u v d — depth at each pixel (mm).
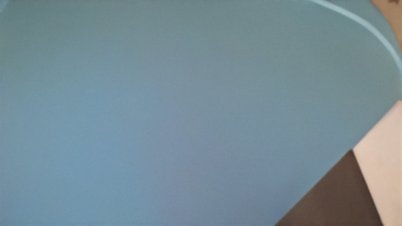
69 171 84
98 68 97
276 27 114
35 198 83
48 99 95
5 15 121
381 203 59
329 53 114
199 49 103
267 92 100
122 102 92
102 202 80
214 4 113
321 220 64
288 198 85
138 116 90
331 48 116
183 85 95
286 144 92
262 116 95
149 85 94
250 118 94
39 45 105
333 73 110
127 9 107
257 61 105
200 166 85
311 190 68
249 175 86
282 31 114
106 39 102
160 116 90
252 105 96
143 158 84
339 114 102
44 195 83
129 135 87
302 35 115
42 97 96
